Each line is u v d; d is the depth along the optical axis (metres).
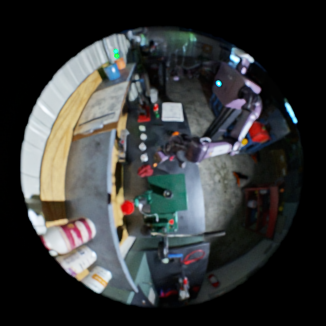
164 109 0.877
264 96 1.863
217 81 0.380
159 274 0.497
